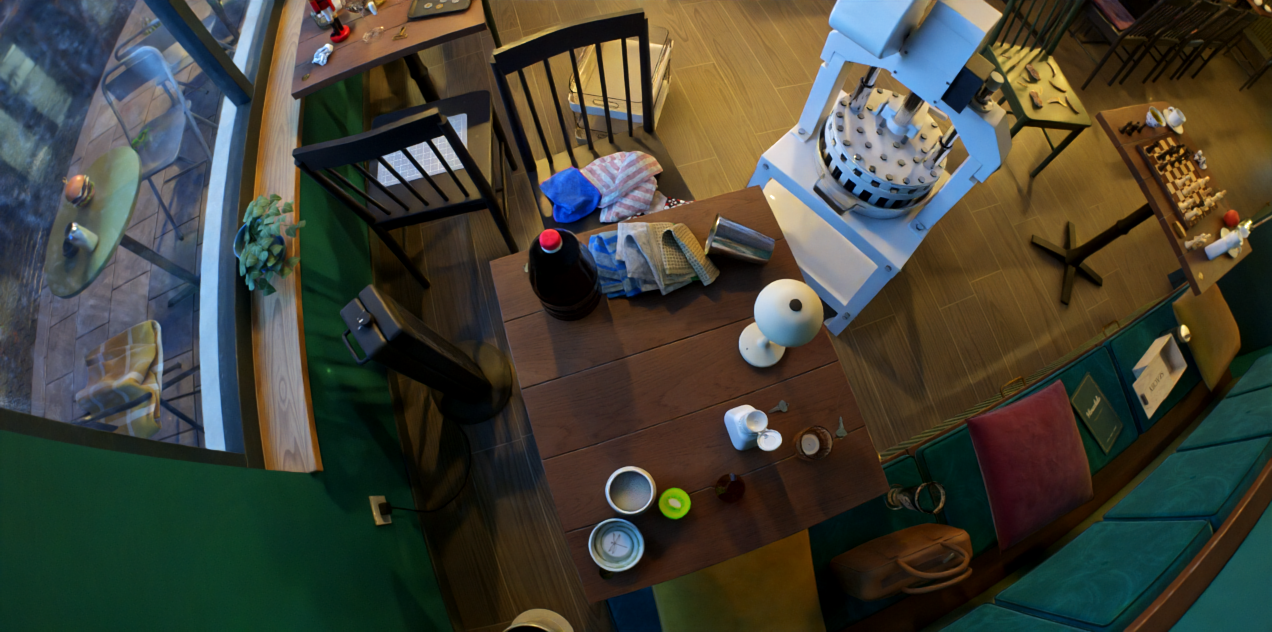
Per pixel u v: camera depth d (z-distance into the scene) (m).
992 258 1.892
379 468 1.326
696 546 0.851
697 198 1.929
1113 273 1.899
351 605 0.914
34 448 0.318
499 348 1.718
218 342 0.993
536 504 1.552
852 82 2.171
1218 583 0.542
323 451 1.066
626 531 0.848
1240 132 2.431
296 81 1.197
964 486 1.156
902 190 1.191
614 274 0.997
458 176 1.419
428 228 1.863
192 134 2.047
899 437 1.648
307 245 1.273
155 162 1.453
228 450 0.910
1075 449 1.072
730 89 2.120
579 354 0.961
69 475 0.364
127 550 0.419
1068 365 1.291
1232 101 2.567
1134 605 0.606
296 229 1.186
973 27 0.773
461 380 1.412
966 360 1.744
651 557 0.843
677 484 0.887
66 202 1.097
